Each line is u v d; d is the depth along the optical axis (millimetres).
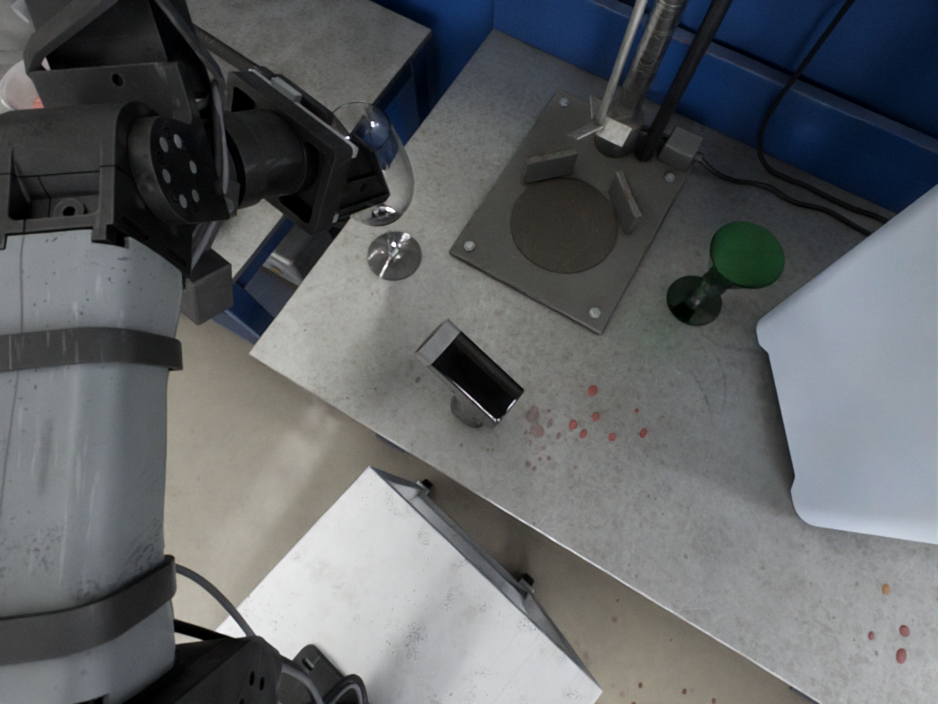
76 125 198
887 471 426
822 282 496
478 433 578
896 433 415
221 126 284
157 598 191
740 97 644
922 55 535
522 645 551
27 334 180
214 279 340
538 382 597
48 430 177
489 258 634
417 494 1084
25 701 155
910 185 626
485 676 542
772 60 617
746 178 683
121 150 200
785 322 558
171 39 251
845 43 562
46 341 181
